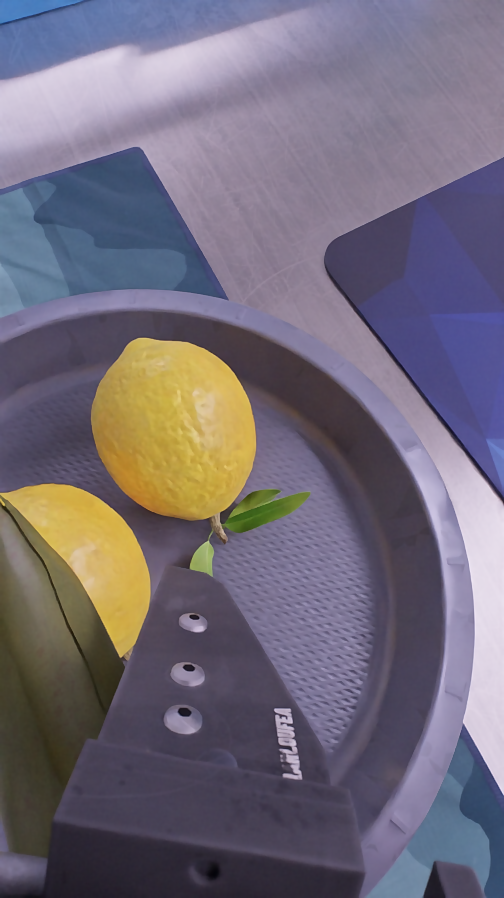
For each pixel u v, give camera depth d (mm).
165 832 63
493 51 403
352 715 250
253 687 103
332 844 66
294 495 252
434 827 239
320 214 343
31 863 69
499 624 271
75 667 124
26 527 147
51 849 63
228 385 232
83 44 374
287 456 287
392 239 338
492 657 265
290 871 63
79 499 217
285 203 343
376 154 362
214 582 141
